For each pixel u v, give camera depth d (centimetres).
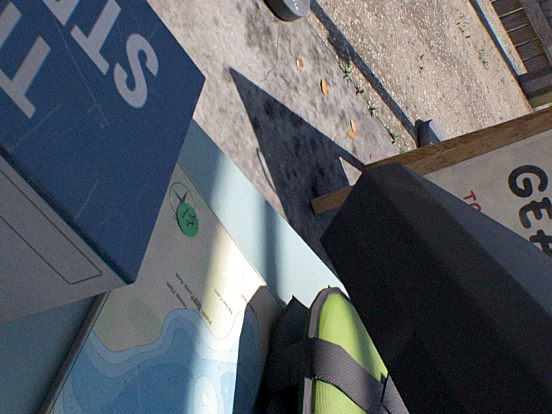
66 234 27.3
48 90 27.3
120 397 38.5
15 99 25.9
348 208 7.1
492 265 5.0
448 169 231.5
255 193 55.2
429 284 5.3
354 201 7.1
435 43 397.0
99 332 38.5
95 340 38.2
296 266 57.1
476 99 433.2
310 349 47.7
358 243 6.6
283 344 49.9
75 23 29.4
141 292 41.9
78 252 27.8
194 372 43.7
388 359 5.3
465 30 455.2
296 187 236.2
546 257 7.3
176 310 43.8
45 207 26.5
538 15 497.7
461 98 408.7
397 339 5.3
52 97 27.4
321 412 45.9
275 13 255.8
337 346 48.6
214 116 209.6
